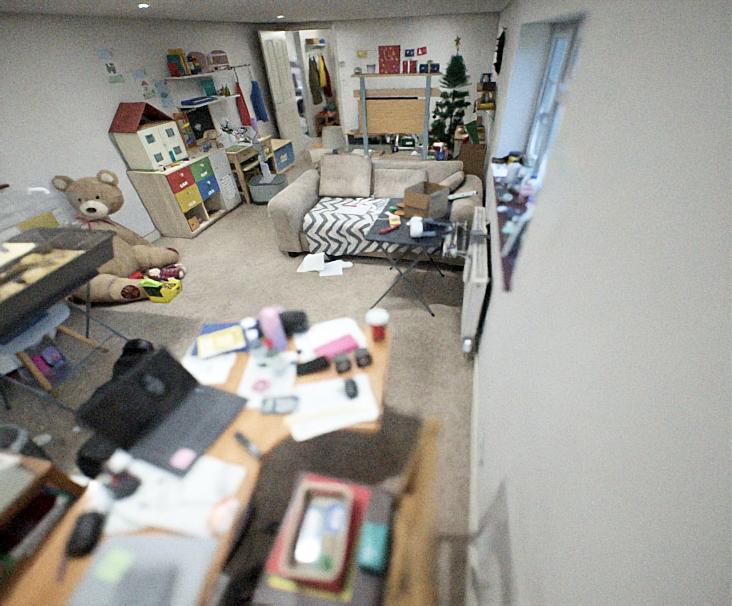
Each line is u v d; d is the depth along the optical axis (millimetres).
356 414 1287
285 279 3169
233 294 3007
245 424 1287
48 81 2755
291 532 1057
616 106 589
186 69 3815
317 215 3222
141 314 2825
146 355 2316
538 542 689
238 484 1112
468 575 1370
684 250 369
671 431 352
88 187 2853
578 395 591
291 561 1047
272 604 999
